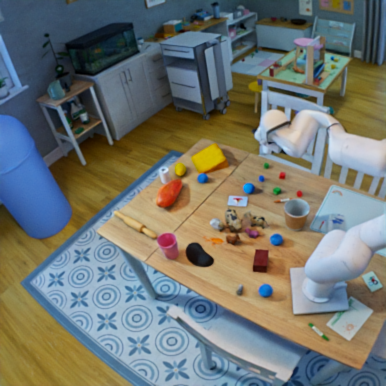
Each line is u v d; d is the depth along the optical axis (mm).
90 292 2011
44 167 2219
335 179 2447
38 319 1882
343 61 3003
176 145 3065
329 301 998
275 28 4331
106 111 3032
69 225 2493
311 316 986
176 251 1228
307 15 4260
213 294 1115
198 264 1213
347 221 1248
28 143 2013
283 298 1057
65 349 1709
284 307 1031
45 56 2627
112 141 3229
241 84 3844
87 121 2990
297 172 1508
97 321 1845
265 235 1272
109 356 1660
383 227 640
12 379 1544
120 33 2768
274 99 1791
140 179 2776
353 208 1292
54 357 1668
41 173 2166
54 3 2419
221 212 1396
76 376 1569
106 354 1671
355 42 4091
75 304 1951
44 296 2016
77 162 3113
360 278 1051
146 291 1871
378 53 3935
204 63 2903
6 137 1838
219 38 2883
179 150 3000
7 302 1997
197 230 1342
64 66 2842
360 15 3717
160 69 3310
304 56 3060
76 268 2170
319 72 2797
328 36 4119
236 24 4709
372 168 632
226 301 1086
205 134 3133
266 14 4676
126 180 2795
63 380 1549
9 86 2618
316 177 1465
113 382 1533
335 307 977
